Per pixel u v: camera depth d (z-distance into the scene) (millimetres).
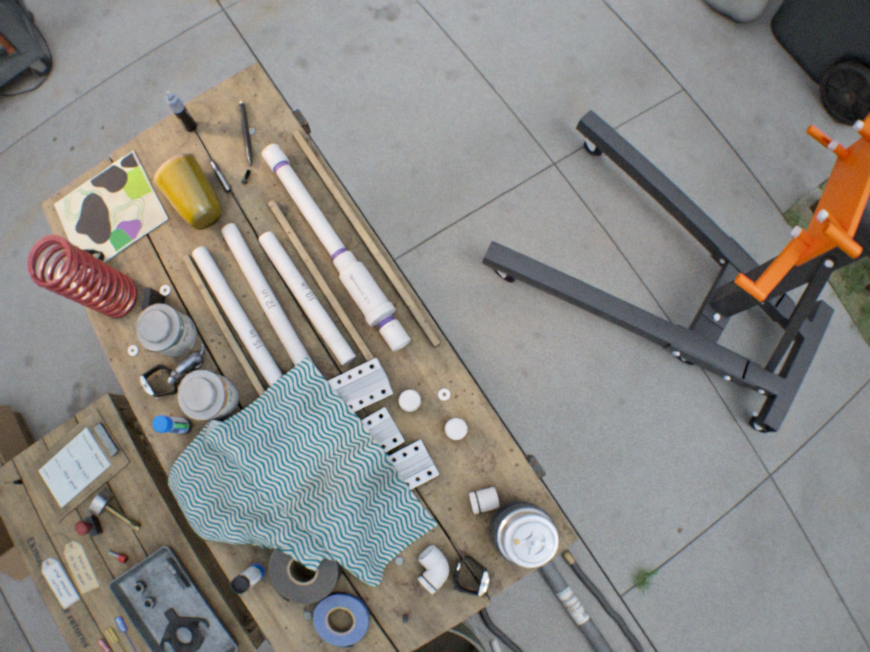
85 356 1662
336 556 770
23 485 1138
